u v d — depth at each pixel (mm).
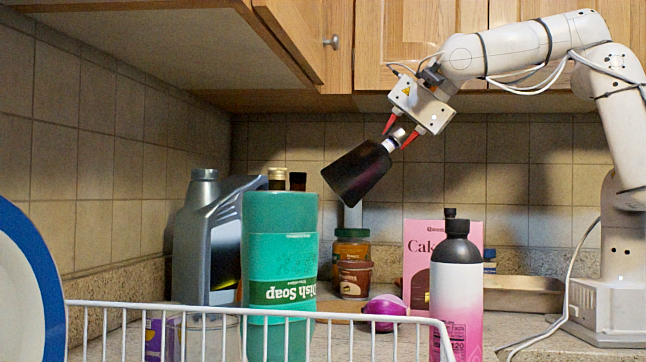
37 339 468
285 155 1594
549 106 1393
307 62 1001
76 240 867
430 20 1235
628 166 894
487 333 988
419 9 1239
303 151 1587
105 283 927
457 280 563
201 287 1049
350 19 1279
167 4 691
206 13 723
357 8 1257
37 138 771
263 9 718
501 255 1493
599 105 915
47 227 796
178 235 1106
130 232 1036
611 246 992
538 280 1356
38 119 773
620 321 945
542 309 1157
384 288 1447
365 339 930
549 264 1475
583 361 879
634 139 887
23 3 698
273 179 1024
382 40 1249
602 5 1186
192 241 1070
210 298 1060
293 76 1099
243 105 1475
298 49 913
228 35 822
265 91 1266
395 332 519
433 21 1234
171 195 1213
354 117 1570
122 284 983
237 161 1613
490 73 1005
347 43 1279
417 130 1098
